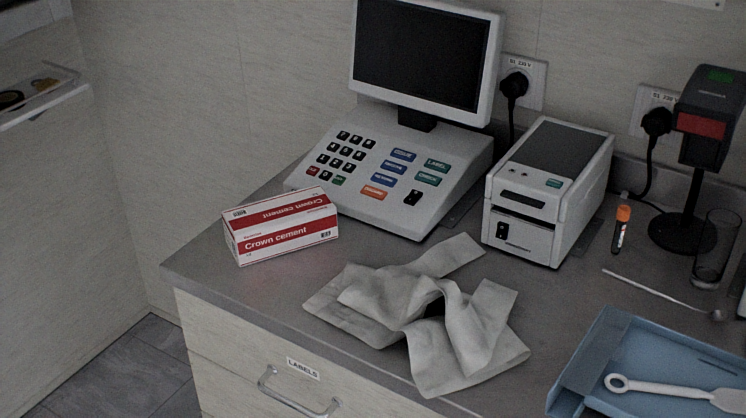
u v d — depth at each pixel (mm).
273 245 1082
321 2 1370
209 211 1899
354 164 1207
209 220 1919
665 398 859
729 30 1024
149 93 1783
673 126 927
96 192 2012
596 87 1167
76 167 1931
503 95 1249
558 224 1016
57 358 2080
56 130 1846
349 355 945
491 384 904
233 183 1786
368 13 1208
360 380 979
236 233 1050
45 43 1749
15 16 1502
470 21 1121
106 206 2056
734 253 1087
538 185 1015
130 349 2212
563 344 953
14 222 1827
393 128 1265
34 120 1768
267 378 1067
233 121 1671
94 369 2154
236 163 1742
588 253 1092
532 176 1032
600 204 1185
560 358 934
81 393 2087
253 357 1096
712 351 903
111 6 1694
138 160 1953
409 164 1196
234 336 1095
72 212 1965
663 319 985
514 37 1198
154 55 1701
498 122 1271
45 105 1638
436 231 1137
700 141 987
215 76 1627
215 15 1532
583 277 1051
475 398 887
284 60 1493
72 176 1929
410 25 1176
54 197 1903
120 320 2242
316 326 984
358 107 1324
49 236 1927
